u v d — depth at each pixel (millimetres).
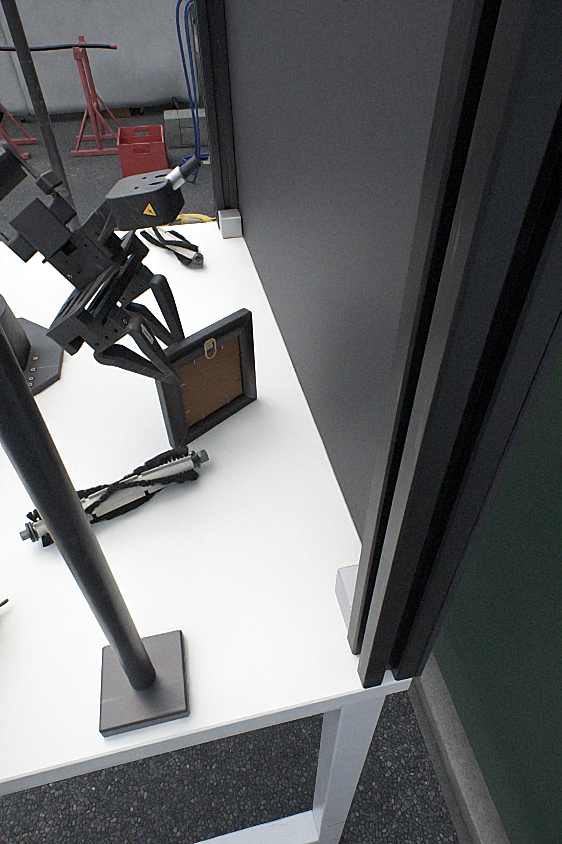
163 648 397
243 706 379
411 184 271
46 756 359
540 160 139
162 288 487
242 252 901
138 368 468
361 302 375
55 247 402
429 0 229
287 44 462
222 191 923
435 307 180
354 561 463
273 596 440
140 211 384
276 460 551
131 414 605
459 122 152
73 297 445
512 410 206
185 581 451
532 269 166
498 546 793
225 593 442
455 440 213
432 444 209
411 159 267
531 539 705
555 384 612
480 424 211
